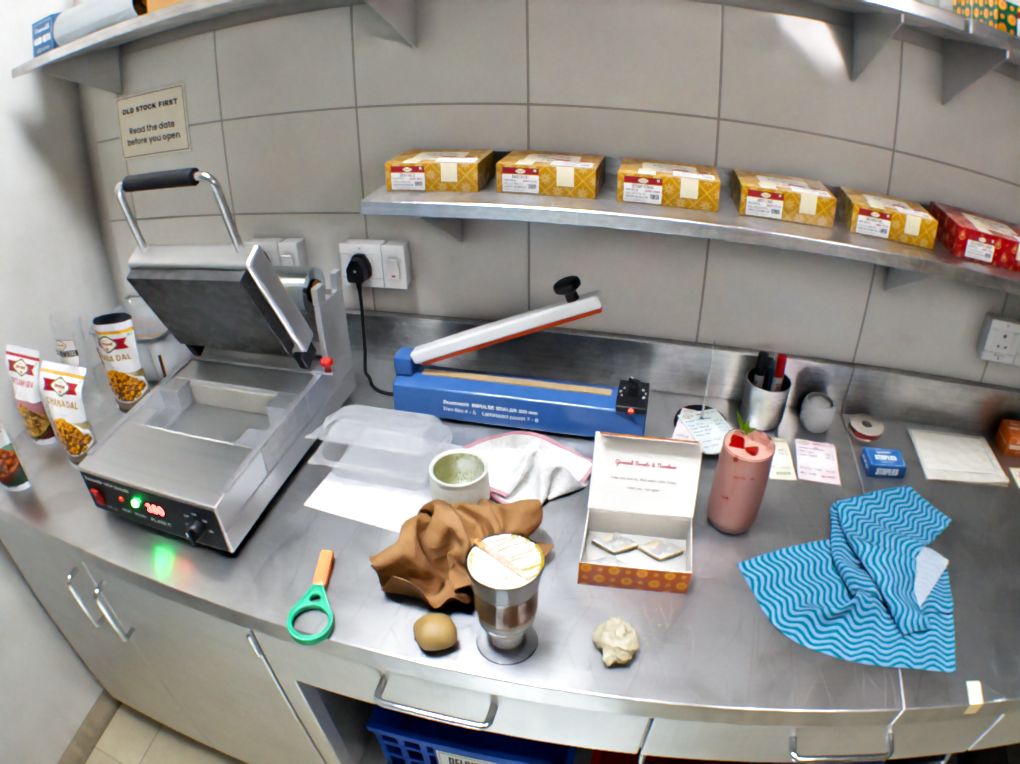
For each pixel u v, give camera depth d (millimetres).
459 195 893
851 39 769
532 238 1091
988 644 628
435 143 1036
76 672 1268
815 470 969
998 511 840
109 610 965
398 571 775
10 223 1014
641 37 864
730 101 884
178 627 892
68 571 939
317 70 1002
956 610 691
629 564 827
